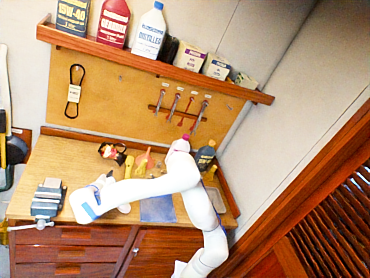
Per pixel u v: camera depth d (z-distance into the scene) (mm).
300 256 1130
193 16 1122
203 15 1127
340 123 961
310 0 1174
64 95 1232
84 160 1313
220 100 1427
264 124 1374
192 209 807
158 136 1512
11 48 1067
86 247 1208
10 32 1028
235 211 1381
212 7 1113
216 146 1660
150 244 1319
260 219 1254
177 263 1151
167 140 1546
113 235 1185
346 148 937
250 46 1265
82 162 1297
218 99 1420
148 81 1268
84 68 1141
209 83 1144
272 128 1309
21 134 1324
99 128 1395
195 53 1090
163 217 1204
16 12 988
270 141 1305
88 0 911
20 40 1053
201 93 1373
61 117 1307
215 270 1536
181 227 1293
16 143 1296
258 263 1344
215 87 1164
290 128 1193
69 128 1375
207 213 811
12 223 1024
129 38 1131
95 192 775
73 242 1160
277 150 1246
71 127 1374
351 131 905
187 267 1052
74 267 1308
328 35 1088
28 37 1052
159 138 1523
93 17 1050
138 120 1410
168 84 1300
